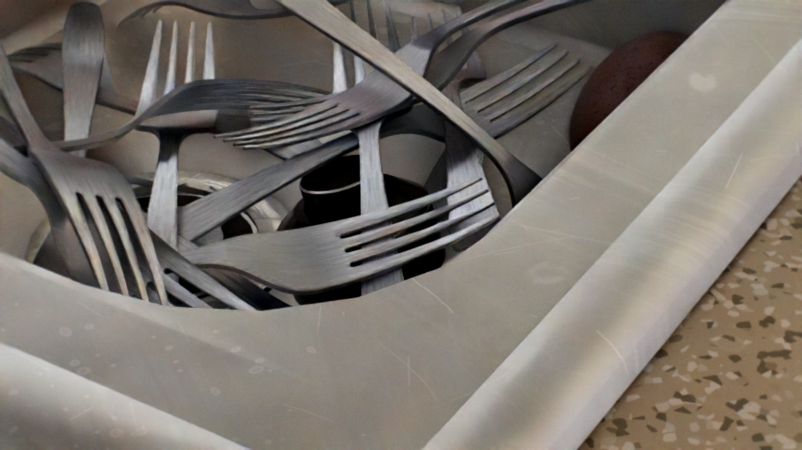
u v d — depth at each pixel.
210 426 0.272
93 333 0.291
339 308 0.296
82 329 0.292
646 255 0.304
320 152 0.571
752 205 0.318
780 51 0.365
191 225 0.544
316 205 0.558
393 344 0.287
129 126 0.563
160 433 0.268
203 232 0.542
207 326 0.292
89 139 0.557
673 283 0.298
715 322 0.297
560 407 0.272
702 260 0.304
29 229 0.623
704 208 0.315
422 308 0.295
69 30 0.683
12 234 0.621
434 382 0.280
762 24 0.374
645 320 0.290
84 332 0.291
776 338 0.293
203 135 0.673
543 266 0.304
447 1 0.586
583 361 0.281
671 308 0.294
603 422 0.277
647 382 0.285
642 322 0.290
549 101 0.621
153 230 0.529
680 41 0.607
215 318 0.294
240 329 0.291
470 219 0.540
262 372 0.282
